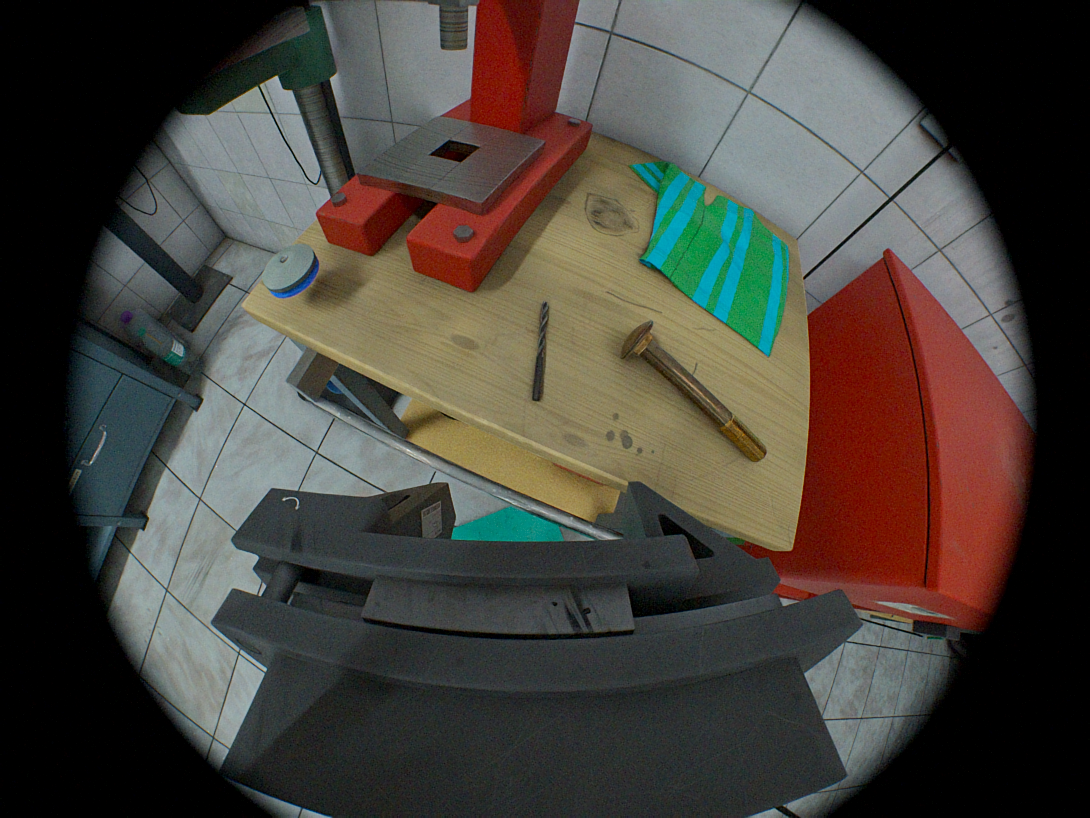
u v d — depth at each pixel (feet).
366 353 0.813
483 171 0.833
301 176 2.173
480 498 3.258
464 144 0.885
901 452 0.794
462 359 0.853
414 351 0.838
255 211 2.835
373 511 0.185
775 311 1.125
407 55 1.118
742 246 1.213
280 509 0.176
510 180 0.875
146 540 2.237
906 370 0.851
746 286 1.131
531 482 2.610
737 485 0.876
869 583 0.743
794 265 1.293
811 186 1.111
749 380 0.998
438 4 0.405
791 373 1.052
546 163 0.962
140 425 2.078
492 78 0.784
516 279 0.958
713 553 0.252
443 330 0.869
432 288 0.904
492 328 0.894
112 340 2.170
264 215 2.875
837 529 0.969
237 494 2.737
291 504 0.181
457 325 0.880
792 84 0.767
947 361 0.838
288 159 1.986
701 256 1.084
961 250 0.848
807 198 1.176
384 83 1.295
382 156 0.809
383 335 0.836
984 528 0.608
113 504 1.850
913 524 0.656
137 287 2.510
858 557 0.818
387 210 0.841
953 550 0.540
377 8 0.869
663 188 1.188
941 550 0.532
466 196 0.786
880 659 3.282
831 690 3.041
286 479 2.924
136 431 2.040
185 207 2.701
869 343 1.083
